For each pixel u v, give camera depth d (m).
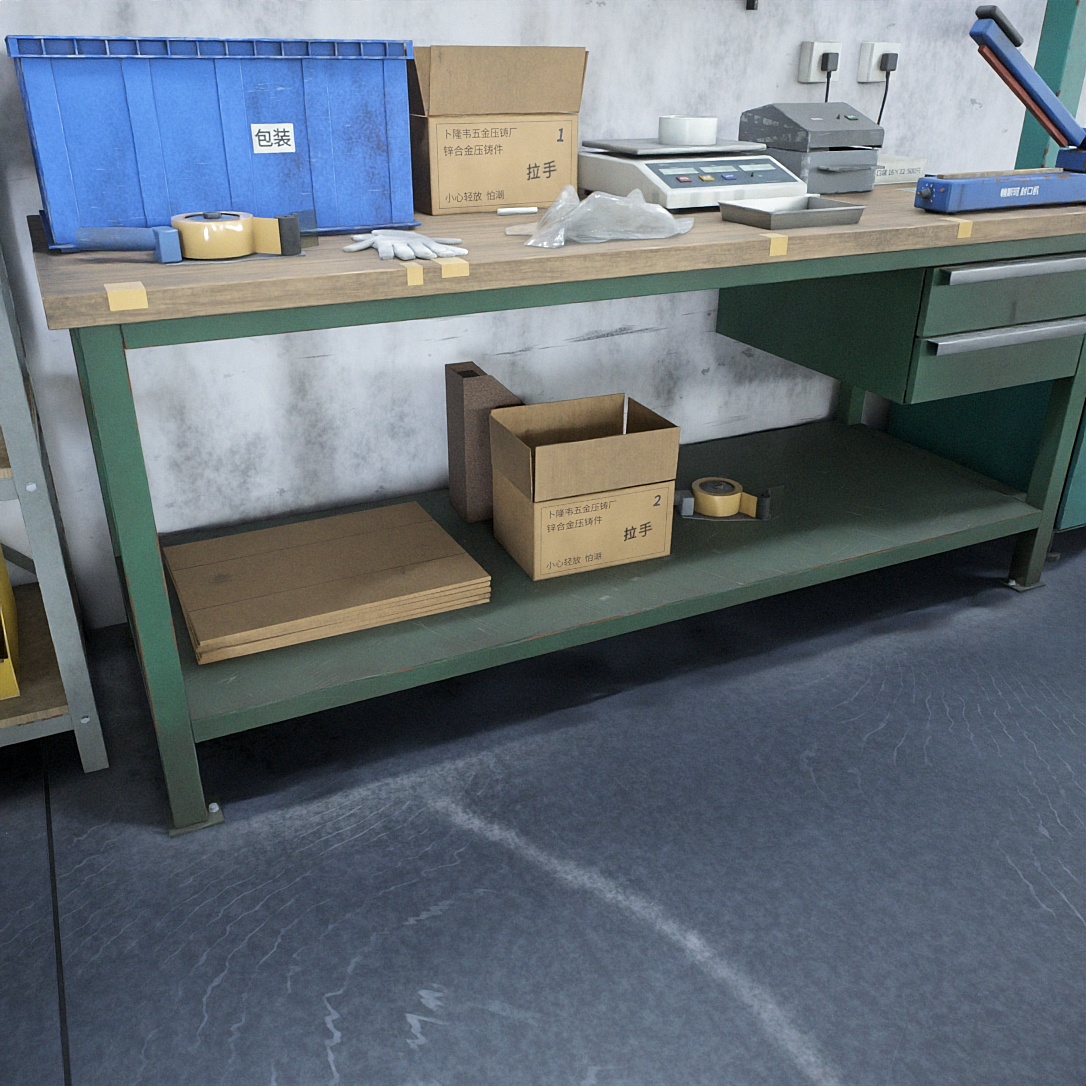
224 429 2.114
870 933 1.419
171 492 2.118
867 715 1.890
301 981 1.341
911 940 1.408
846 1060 1.239
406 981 1.342
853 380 2.063
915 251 1.790
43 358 1.909
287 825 1.612
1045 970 1.363
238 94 1.470
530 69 1.775
